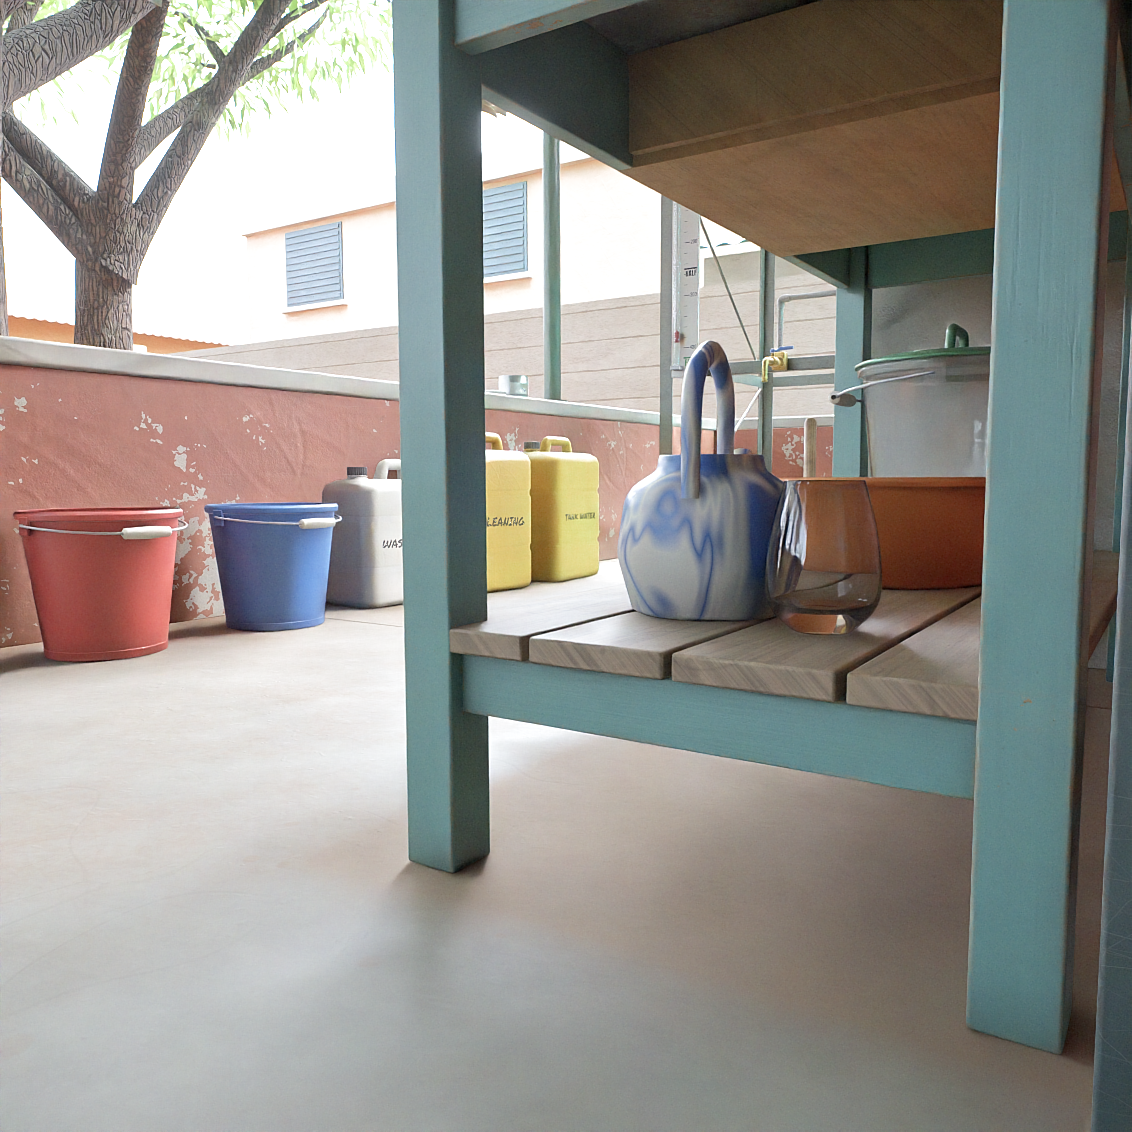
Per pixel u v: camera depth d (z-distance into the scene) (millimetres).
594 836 828
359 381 2458
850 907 690
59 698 1353
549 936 648
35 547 1592
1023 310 492
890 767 563
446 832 748
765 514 747
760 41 885
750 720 611
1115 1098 392
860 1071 500
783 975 597
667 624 745
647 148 959
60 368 1816
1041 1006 514
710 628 725
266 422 2229
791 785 963
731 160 957
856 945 635
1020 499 500
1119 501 1412
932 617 782
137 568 1632
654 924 665
